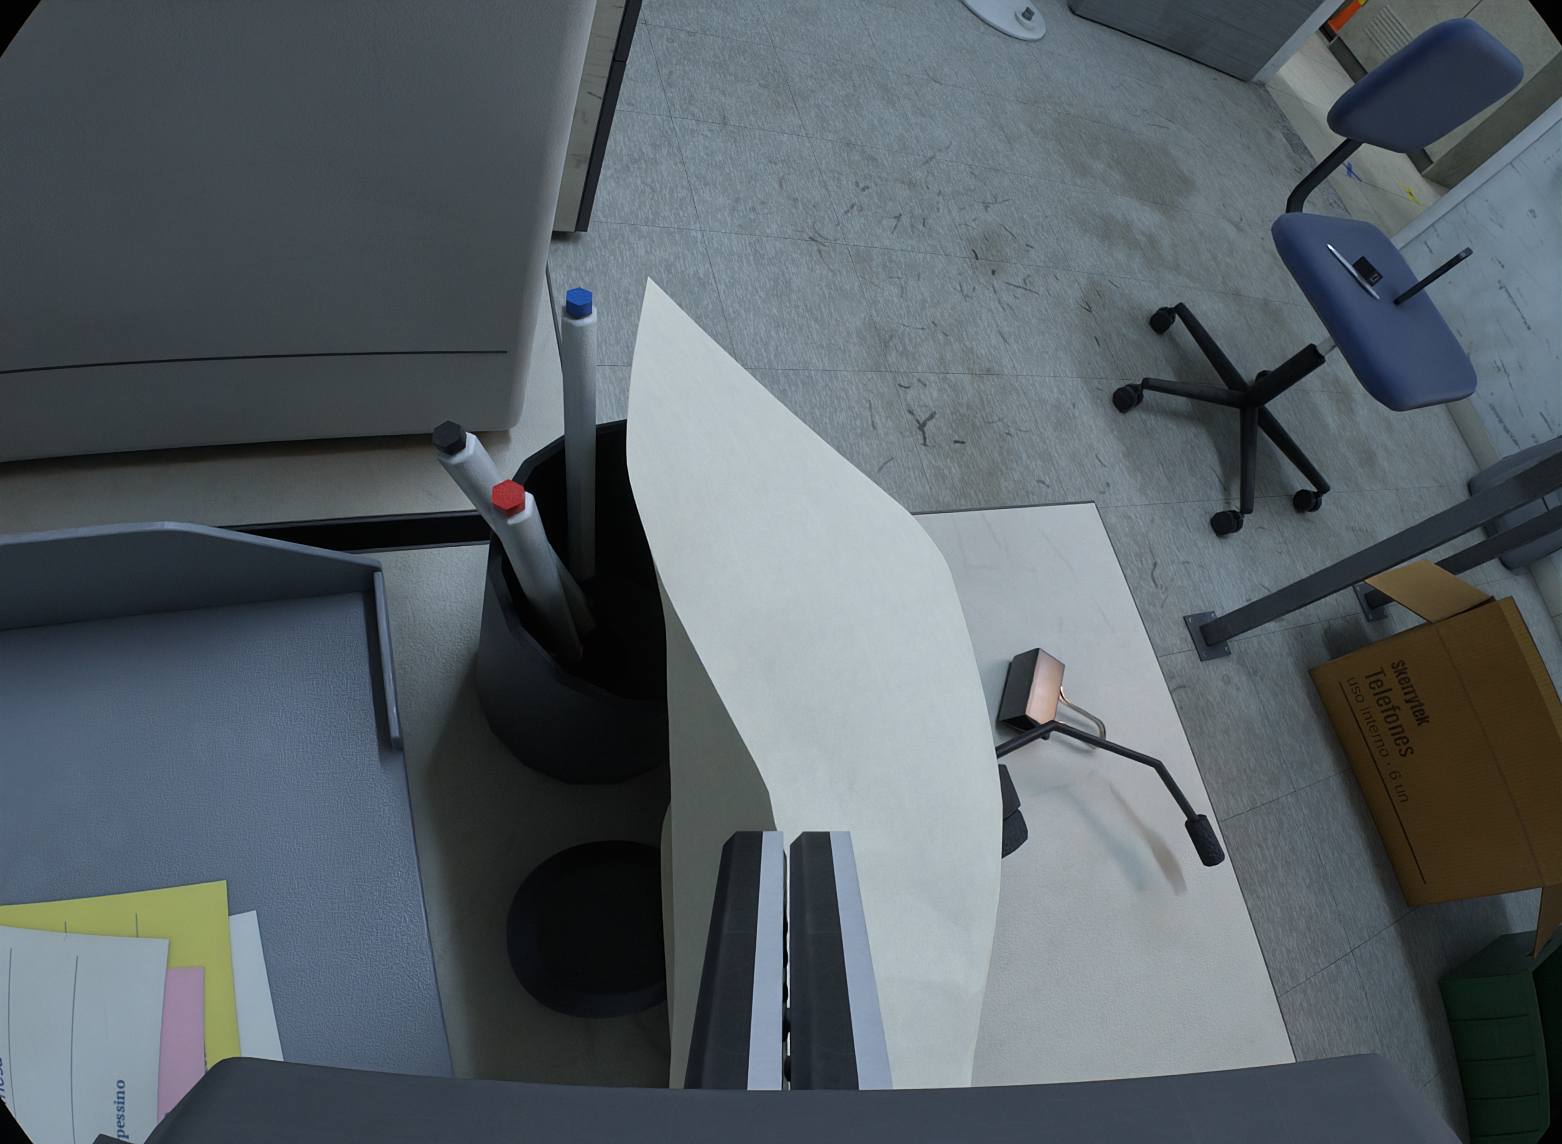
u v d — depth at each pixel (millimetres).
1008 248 1745
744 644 189
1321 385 2055
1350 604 1714
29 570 190
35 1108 167
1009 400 1543
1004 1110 53
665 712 182
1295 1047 1202
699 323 1335
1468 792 1304
